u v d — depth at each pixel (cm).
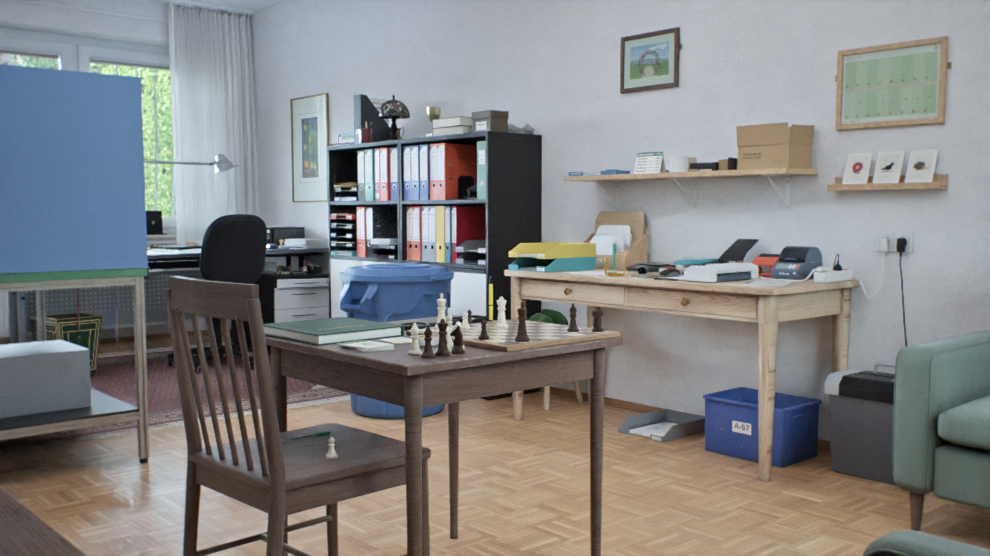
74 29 694.2
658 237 470.6
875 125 382.5
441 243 538.5
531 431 442.2
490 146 503.4
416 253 557.5
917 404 295.9
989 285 355.0
